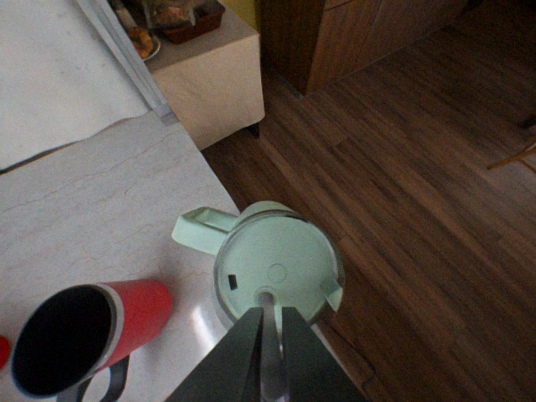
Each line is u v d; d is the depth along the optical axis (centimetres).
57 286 34.7
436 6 173.7
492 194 138.6
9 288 34.3
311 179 139.7
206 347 31.6
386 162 147.6
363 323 103.7
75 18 33.0
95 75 40.6
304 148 151.0
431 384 94.0
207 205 41.9
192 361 30.8
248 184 136.6
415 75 192.2
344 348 99.0
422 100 177.4
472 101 178.7
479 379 95.3
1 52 31.3
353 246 120.6
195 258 37.3
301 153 148.9
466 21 238.6
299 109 168.3
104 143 47.9
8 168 69.4
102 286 22.4
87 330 26.6
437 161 149.3
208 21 79.9
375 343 100.2
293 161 145.7
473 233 126.2
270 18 144.7
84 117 45.2
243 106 114.6
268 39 159.8
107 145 47.7
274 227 11.7
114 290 23.0
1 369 29.8
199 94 91.7
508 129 165.3
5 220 39.3
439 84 187.4
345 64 159.4
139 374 30.0
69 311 24.3
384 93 179.9
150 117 51.8
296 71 152.0
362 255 118.5
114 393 24.1
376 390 92.5
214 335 32.3
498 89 186.8
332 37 126.9
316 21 113.9
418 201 134.7
